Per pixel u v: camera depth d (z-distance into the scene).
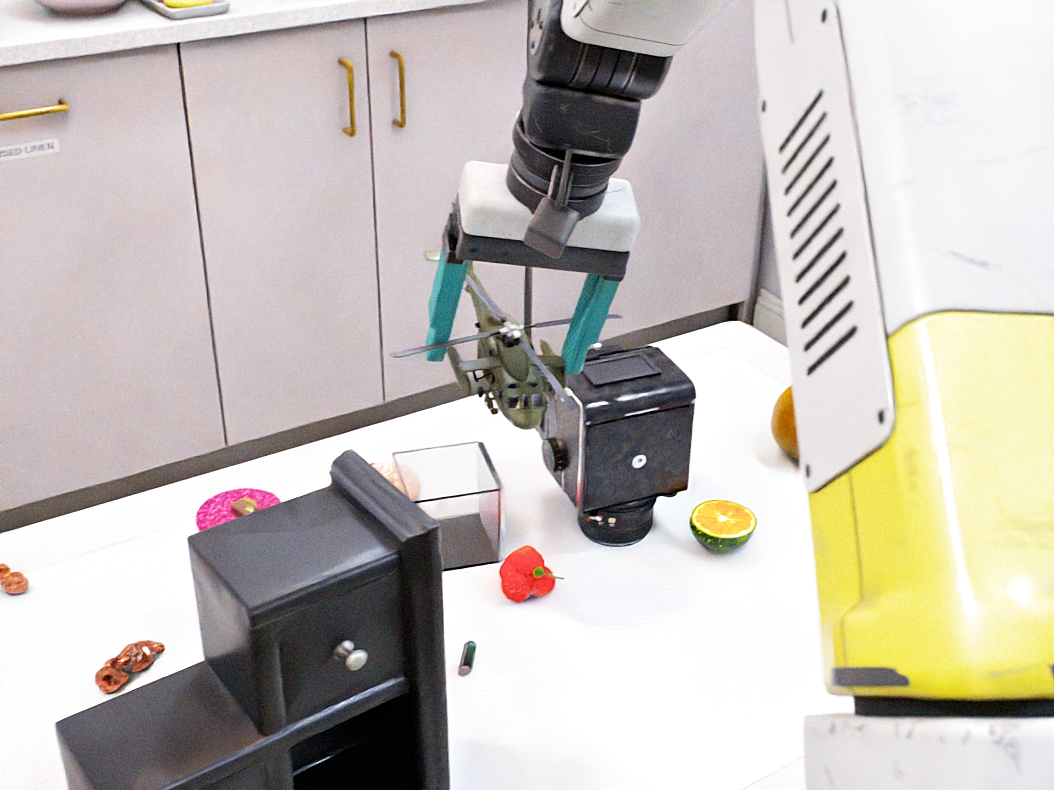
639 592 1.092
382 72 2.250
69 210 2.067
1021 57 0.349
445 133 2.368
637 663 1.017
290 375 2.415
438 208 2.429
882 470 0.321
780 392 1.381
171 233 2.173
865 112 0.342
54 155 2.018
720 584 1.102
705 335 1.490
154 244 2.166
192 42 2.055
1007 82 0.345
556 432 1.121
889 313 0.323
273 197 2.243
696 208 2.769
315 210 2.296
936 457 0.305
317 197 2.287
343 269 2.377
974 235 0.326
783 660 1.022
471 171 0.839
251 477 1.231
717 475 1.244
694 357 1.444
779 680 1.003
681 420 1.092
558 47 0.733
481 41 2.326
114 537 1.147
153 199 2.132
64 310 2.133
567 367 0.945
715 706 0.977
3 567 1.079
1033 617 0.287
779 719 0.967
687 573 1.114
